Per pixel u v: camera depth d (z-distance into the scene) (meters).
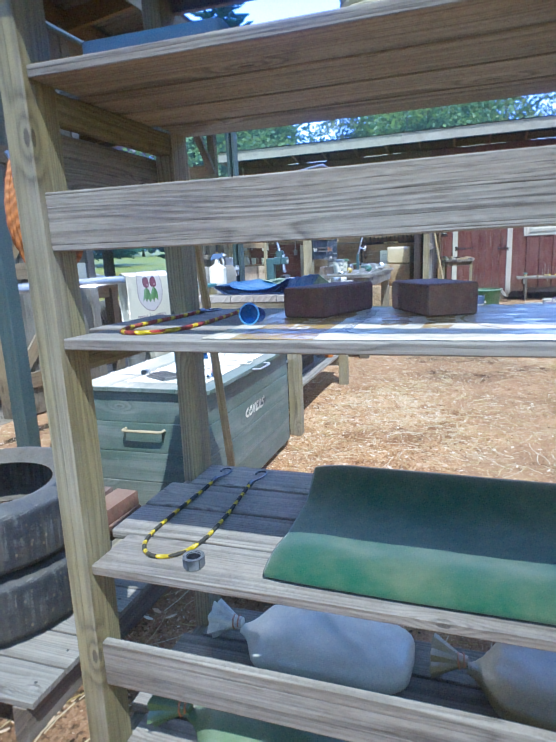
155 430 2.261
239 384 2.458
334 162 11.611
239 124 1.171
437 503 1.097
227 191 0.775
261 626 1.327
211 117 1.104
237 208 0.775
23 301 3.906
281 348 0.795
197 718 1.107
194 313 1.209
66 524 0.986
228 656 1.341
